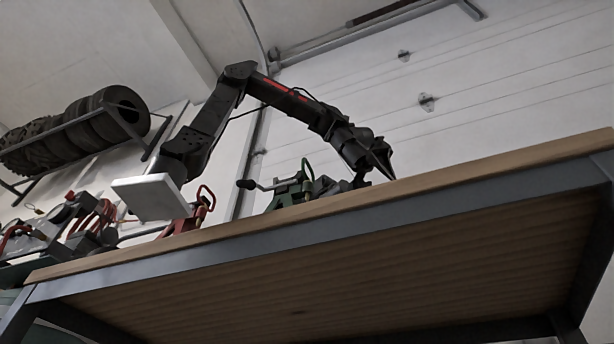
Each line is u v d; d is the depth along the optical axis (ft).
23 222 3.822
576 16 4.867
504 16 5.699
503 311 2.003
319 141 5.191
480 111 4.235
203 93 8.815
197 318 2.209
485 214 1.346
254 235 1.469
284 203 2.359
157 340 2.546
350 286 1.821
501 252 1.542
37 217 3.812
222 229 1.556
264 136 5.993
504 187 1.142
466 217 1.363
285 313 2.106
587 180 1.041
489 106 4.234
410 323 2.170
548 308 1.956
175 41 7.821
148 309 2.127
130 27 8.566
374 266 1.662
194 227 2.777
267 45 8.820
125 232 5.895
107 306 2.113
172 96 10.025
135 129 8.029
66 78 9.676
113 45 8.924
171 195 1.468
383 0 7.933
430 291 1.840
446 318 2.098
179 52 8.014
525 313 2.015
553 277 1.694
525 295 1.845
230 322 2.241
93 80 9.700
